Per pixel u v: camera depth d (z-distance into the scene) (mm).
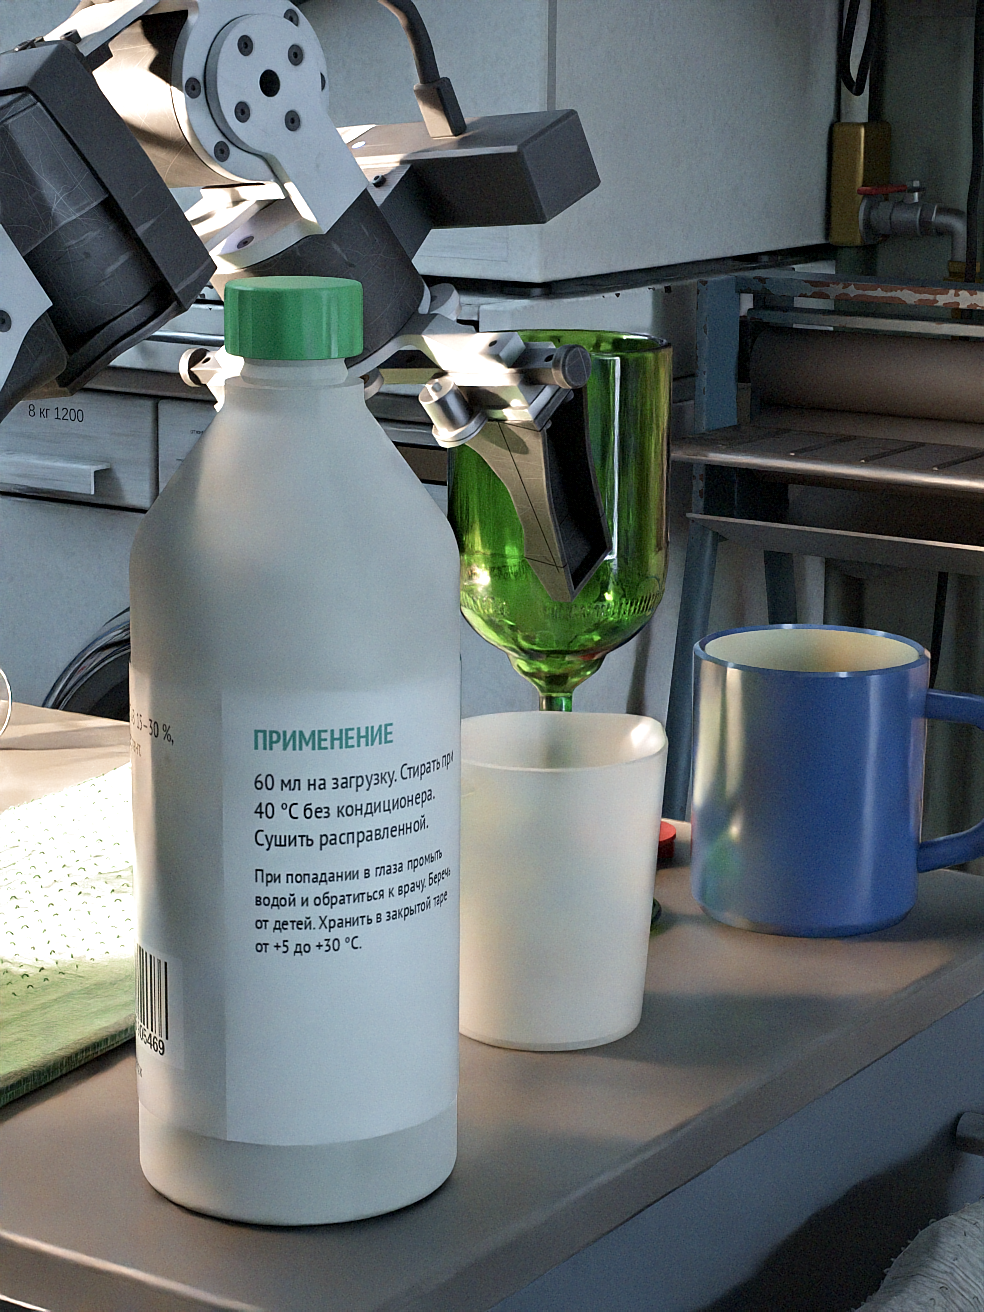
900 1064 993
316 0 2371
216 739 752
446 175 932
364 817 757
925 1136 1018
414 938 774
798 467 2280
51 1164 821
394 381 943
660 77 2415
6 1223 782
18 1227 779
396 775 760
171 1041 779
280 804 751
